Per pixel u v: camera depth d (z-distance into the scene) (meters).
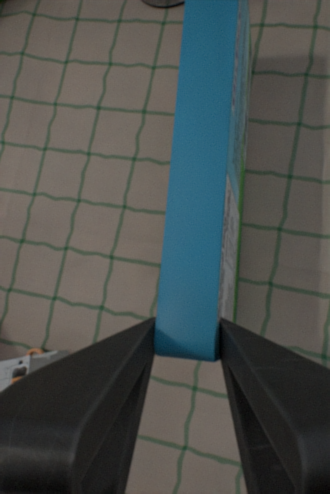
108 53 0.245
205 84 0.143
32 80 0.251
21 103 0.249
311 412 0.074
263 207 0.210
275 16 0.226
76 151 0.238
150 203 0.223
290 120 0.215
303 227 0.204
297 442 0.067
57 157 0.240
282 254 0.204
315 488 0.065
